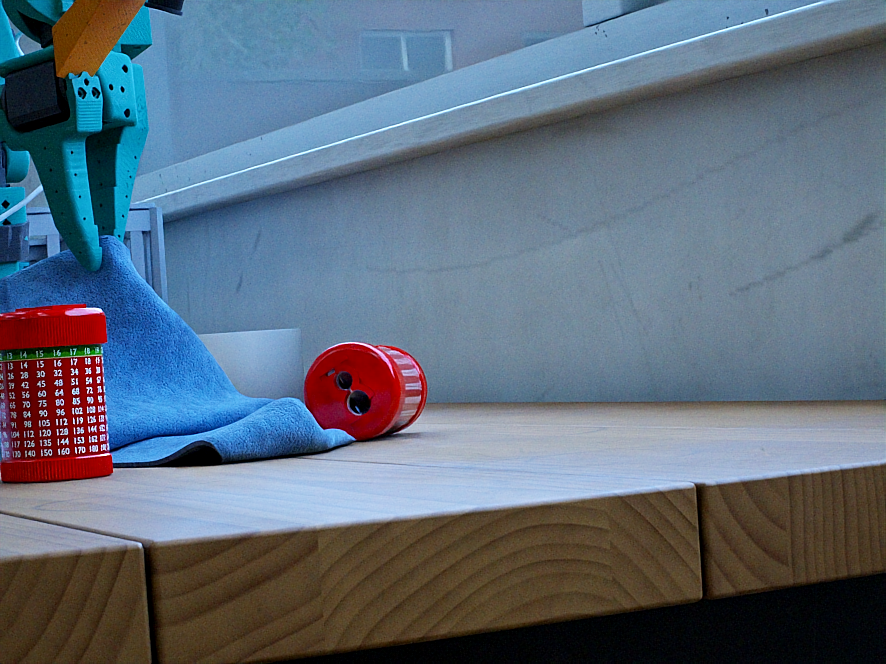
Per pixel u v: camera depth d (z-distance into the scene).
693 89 1.158
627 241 1.232
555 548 0.538
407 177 1.504
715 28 1.221
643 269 1.218
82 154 0.894
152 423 0.883
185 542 0.493
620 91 1.174
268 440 0.818
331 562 0.509
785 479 0.573
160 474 0.767
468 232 1.421
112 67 0.900
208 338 1.509
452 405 1.346
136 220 1.605
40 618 0.475
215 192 1.788
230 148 1.974
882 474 0.589
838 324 1.049
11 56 1.057
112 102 0.897
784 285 1.090
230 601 0.497
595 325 1.272
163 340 0.912
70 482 0.751
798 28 1.015
